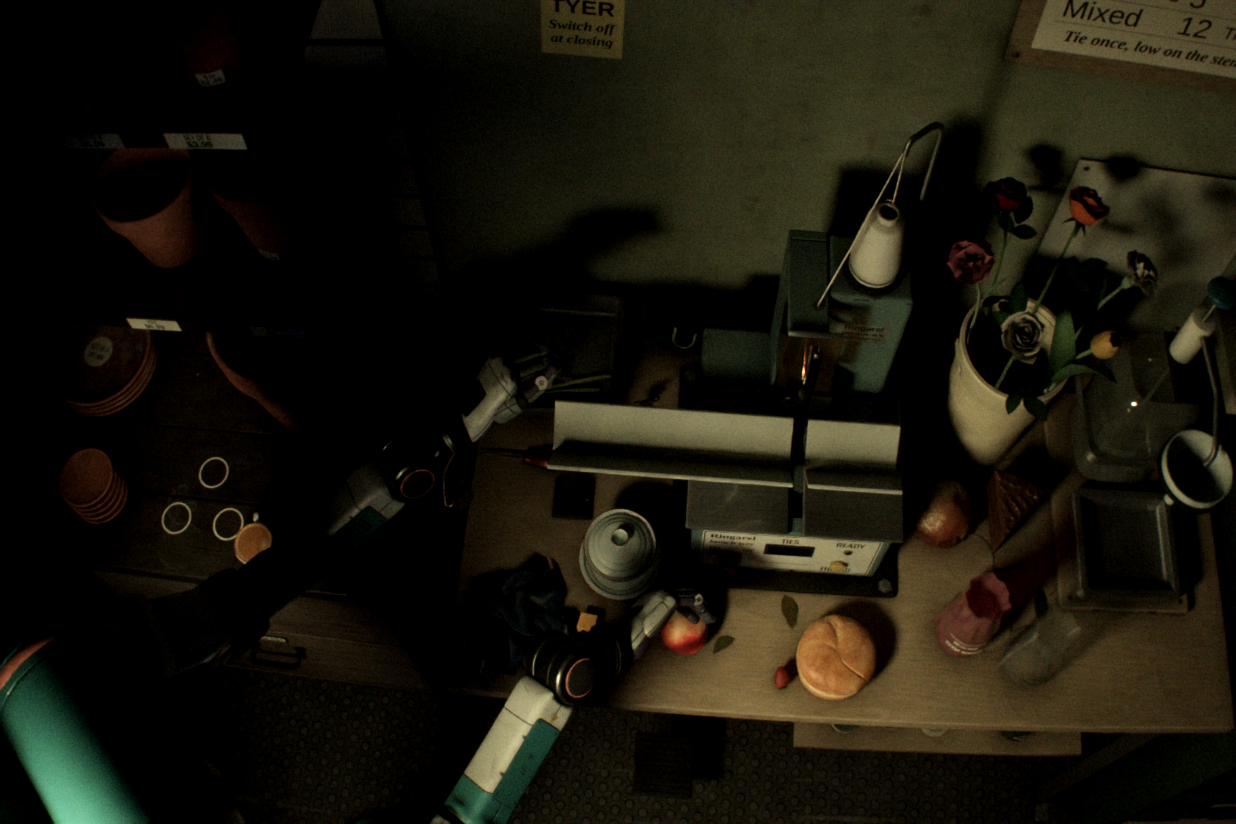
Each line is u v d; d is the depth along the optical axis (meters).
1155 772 1.770
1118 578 1.571
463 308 1.928
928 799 2.207
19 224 1.532
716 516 1.477
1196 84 1.294
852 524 1.468
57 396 1.829
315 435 1.776
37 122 1.130
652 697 1.525
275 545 1.393
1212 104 1.329
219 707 2.314
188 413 1.810
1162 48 1.254
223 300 1.458
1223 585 1.601
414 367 1.844
